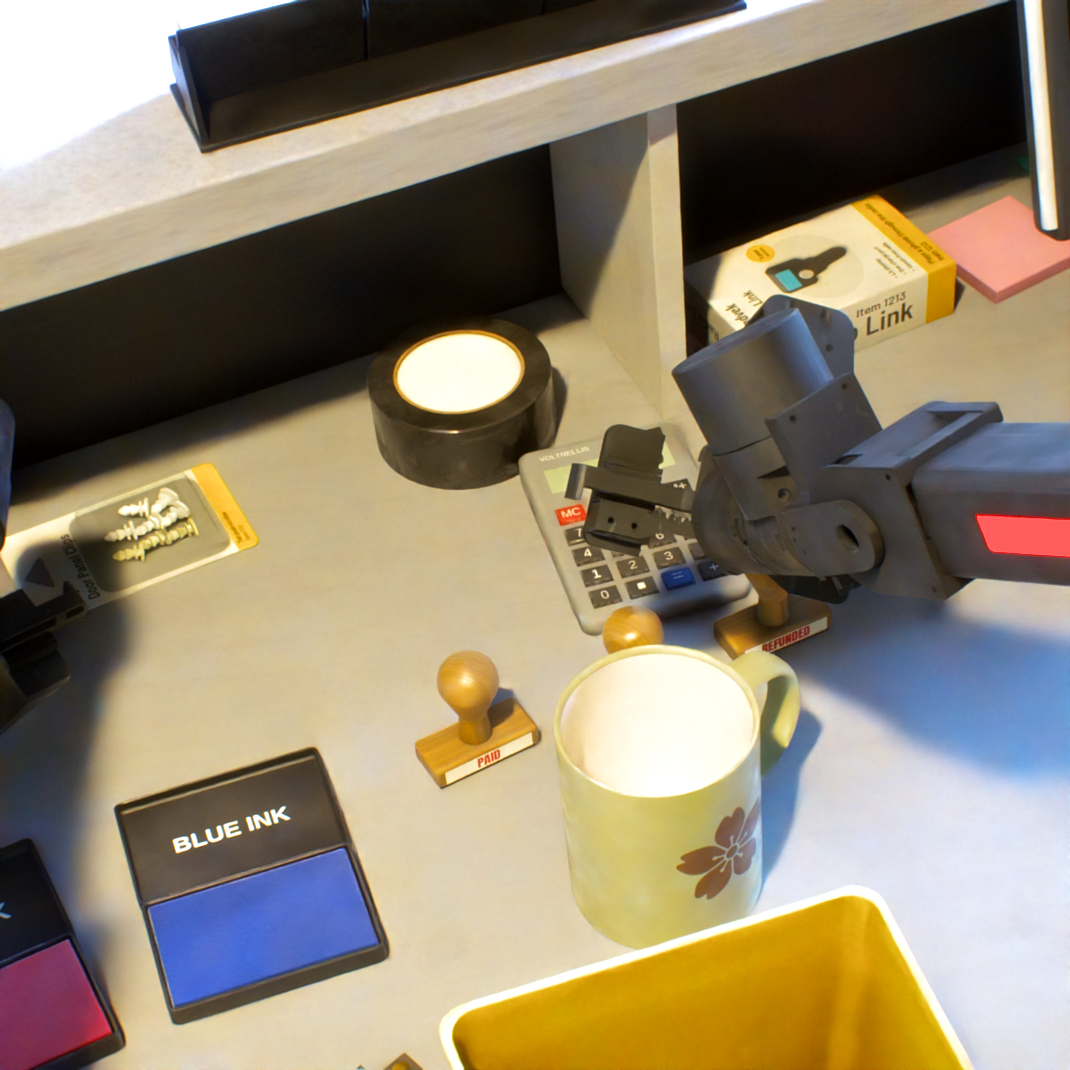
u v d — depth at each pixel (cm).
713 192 153.9
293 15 116.8
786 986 97.2
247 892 116.4
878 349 145.7
